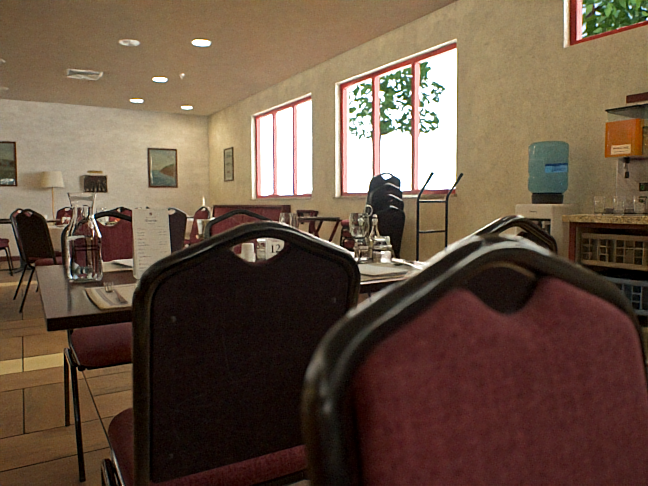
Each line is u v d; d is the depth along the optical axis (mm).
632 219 2508
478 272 1096
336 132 6143
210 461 852
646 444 450
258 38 5370
